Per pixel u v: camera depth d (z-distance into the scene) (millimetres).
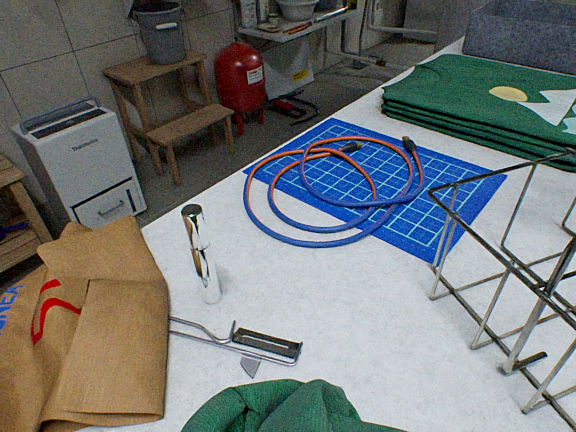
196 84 2286
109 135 1529
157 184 1985
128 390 307
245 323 380
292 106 2555
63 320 344
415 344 357
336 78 3001
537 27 824
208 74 2322
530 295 395
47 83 1700
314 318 382
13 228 1481
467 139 629
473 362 342
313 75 3064
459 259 435
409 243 454
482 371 335
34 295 408
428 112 656
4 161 1319
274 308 392
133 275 415
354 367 342
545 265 424
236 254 452
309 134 660
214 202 529
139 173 2069
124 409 299
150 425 310
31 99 1678
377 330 369
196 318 386
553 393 319
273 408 265
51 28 1630
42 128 1428
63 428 308
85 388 301
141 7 1825
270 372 341
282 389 268
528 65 869
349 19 3146
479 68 784
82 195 1543
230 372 342
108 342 321
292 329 373
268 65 2620
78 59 1756
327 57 3126
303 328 373
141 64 1874
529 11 979
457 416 308
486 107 643
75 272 397
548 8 952
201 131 2408
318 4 2563
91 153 1503
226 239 472
